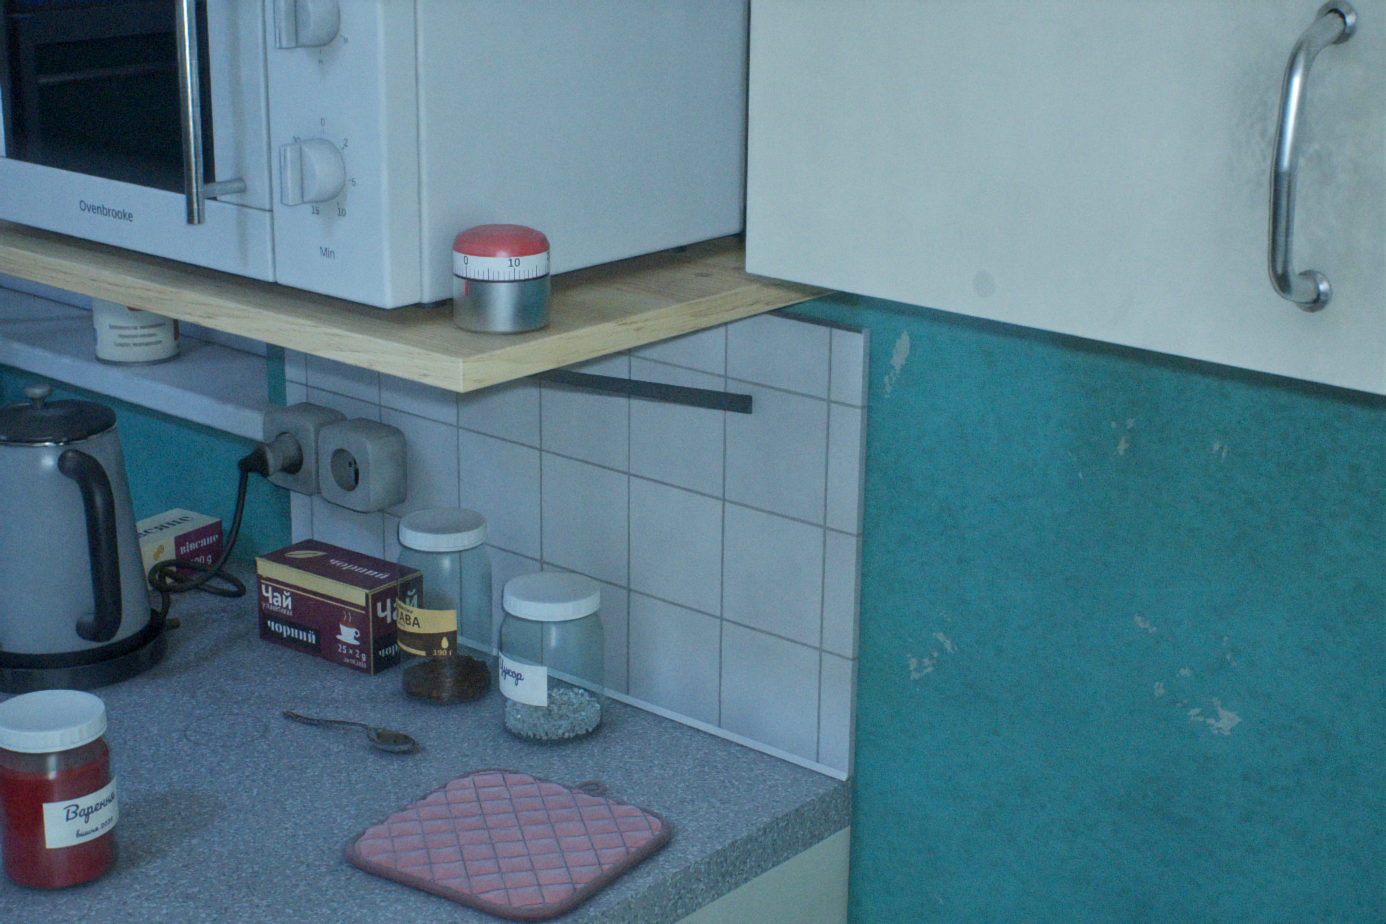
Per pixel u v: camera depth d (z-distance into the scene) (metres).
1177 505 1.533
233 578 2.096
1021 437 1.605
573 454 1.888
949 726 1.704
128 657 1.936
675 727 1.861
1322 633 1.482
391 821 1.667
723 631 1.819
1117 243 1.160
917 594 1.697
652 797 1.734
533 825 1.661
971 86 1.197
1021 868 1.688
